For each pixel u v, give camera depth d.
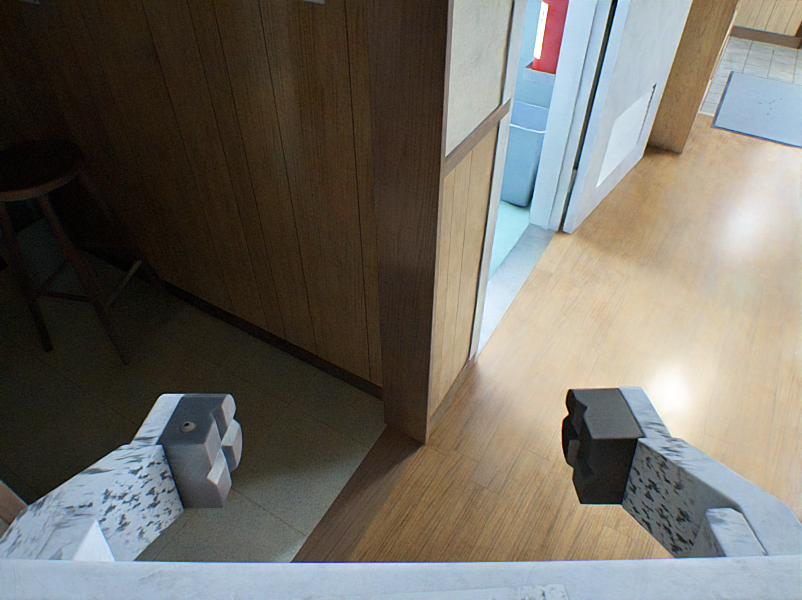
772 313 1.975
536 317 1.980
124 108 1.501
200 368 1.835
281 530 1.444
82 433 1.660
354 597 0.065
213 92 1.271
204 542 1.423
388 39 0.872
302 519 1.465
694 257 2.203
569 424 0.118
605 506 1.476
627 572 0.068
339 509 1.484
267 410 1.714
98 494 0.093
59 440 1.643
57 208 1.771
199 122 1.366
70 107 1.650
